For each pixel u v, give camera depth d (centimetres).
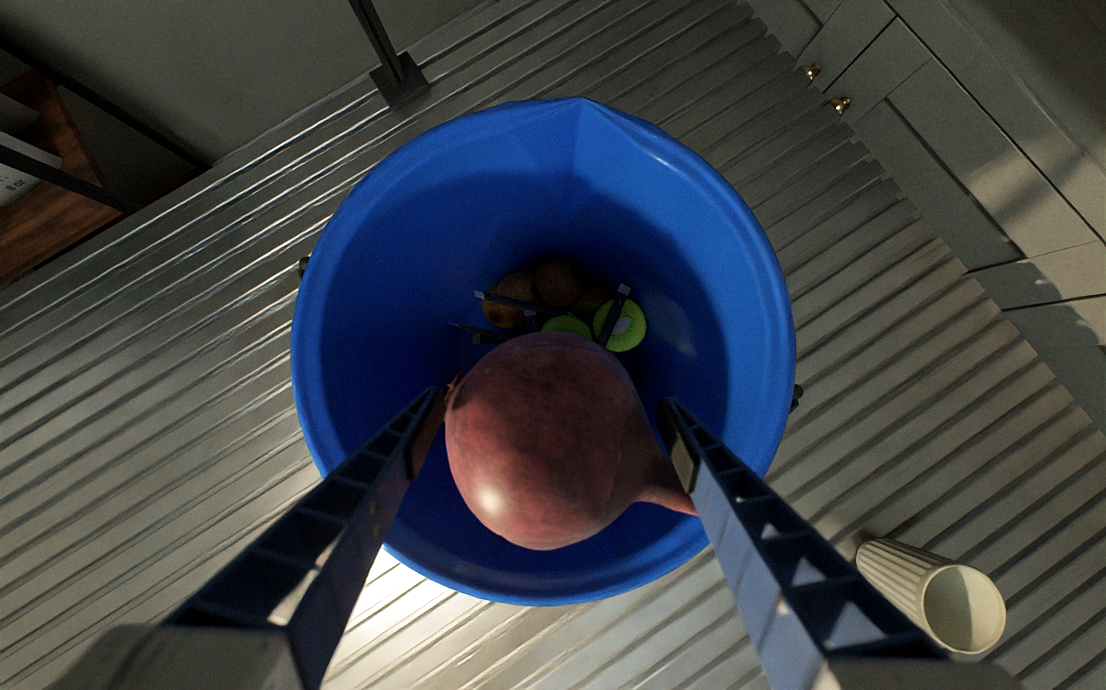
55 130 75.0
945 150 53.8
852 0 53.2
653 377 38.1
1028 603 42.5
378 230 23.5
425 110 51.5
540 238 37.4
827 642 42.3
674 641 42.6
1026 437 45.5
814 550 7.5
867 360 46.2
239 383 47.7
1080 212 45.9
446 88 51.7
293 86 113.3
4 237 72.4
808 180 49.2
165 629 5.2
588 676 43.0
